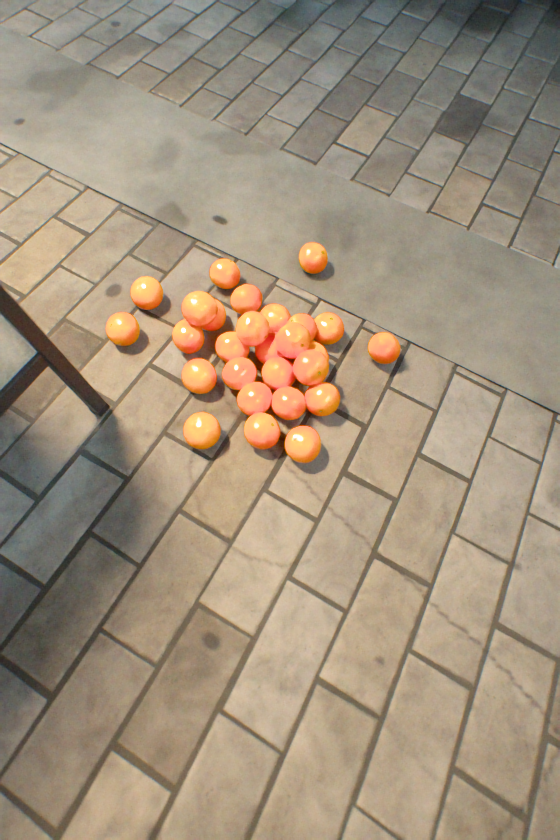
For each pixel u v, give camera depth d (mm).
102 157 1054
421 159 1120
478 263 976
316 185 1055
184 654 623
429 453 776
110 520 696
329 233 989
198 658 622
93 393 723
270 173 1064
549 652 652
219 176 1050
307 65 1269
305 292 913
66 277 898
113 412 776
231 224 984
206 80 1216
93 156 1054
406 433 790
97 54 1233
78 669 608
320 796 564
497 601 678
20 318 564
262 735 588
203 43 1286
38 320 848
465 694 622
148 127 1112
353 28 1367
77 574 660
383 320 893
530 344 888
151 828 543
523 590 686
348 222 1008
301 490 735
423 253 980
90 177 1023
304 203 1026
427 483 752
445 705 614
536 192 1094
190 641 630
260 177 1056
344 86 1238
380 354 802
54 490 712
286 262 945
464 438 792
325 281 928
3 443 740
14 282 884
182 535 693
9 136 1065
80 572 661
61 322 852
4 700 589
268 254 952
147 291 824
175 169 1051
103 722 584
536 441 796
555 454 788
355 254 966
